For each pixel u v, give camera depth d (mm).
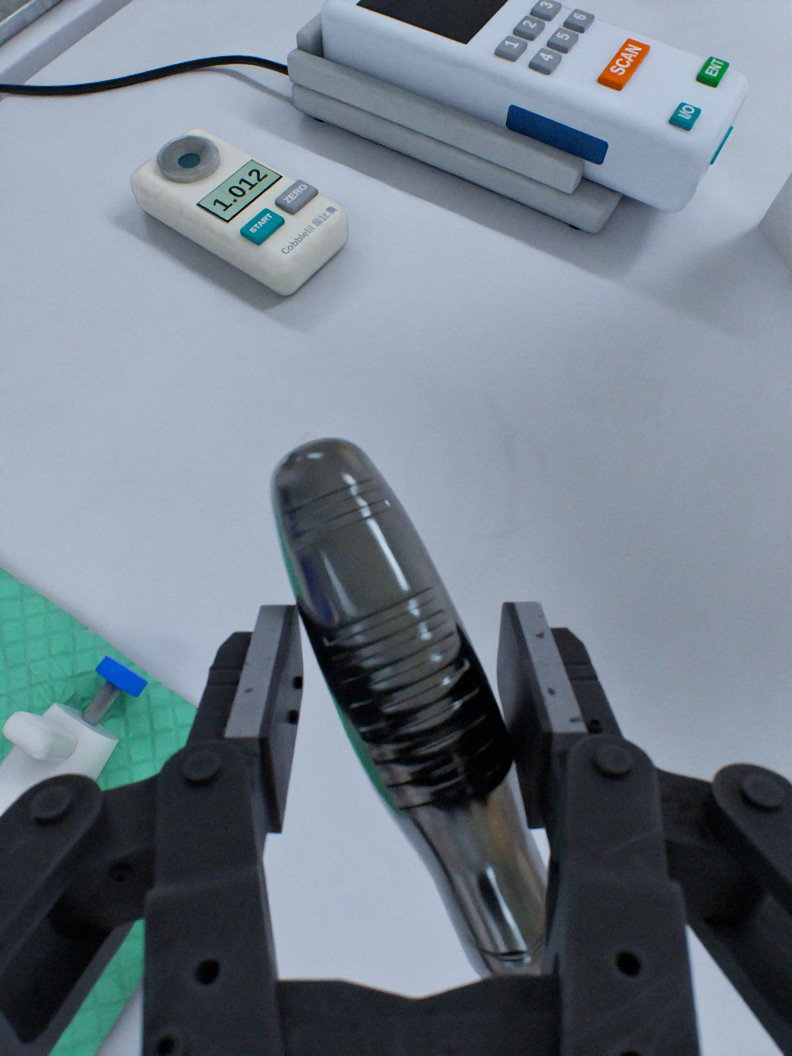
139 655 265
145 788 93
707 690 264
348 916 230
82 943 87
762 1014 81
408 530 121
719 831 84
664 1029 57
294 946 226
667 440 309
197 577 279
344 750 253
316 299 339
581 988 60
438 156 362
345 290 341
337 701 119
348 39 345
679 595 279
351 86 354
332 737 254
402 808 115
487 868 113
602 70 318
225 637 269
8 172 373
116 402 312
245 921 66
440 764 112
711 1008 221
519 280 346
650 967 62
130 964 218
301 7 440
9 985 82
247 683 107
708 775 251
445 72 332
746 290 347
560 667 110
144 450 302
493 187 360
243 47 422
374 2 337
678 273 351
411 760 112
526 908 114
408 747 112
